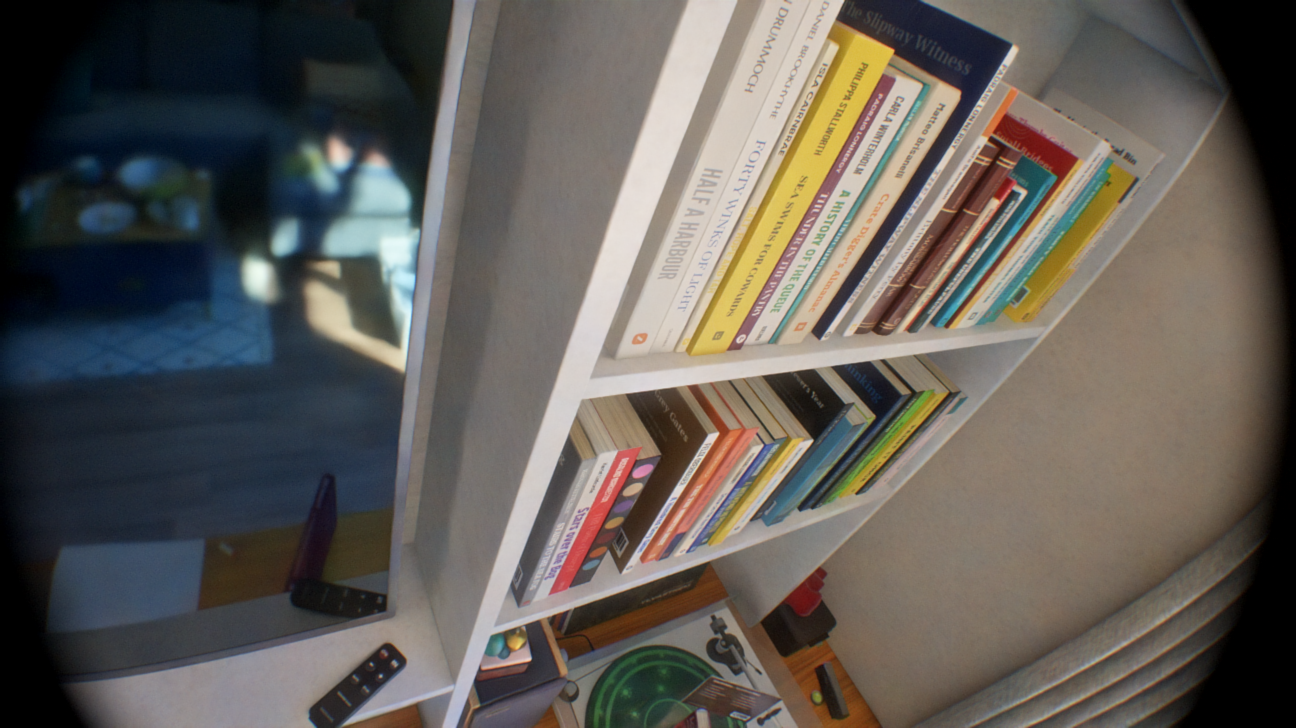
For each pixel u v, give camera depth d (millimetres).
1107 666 690
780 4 228
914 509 1046
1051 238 531
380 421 391
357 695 568
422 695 599
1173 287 677
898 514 1076
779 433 570
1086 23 594
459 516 517
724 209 303
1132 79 563
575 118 271
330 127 246
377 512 463
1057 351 817
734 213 309
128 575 378
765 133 279
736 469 564
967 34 327
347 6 215
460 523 517
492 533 437
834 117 284
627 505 514
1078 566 804
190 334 281
